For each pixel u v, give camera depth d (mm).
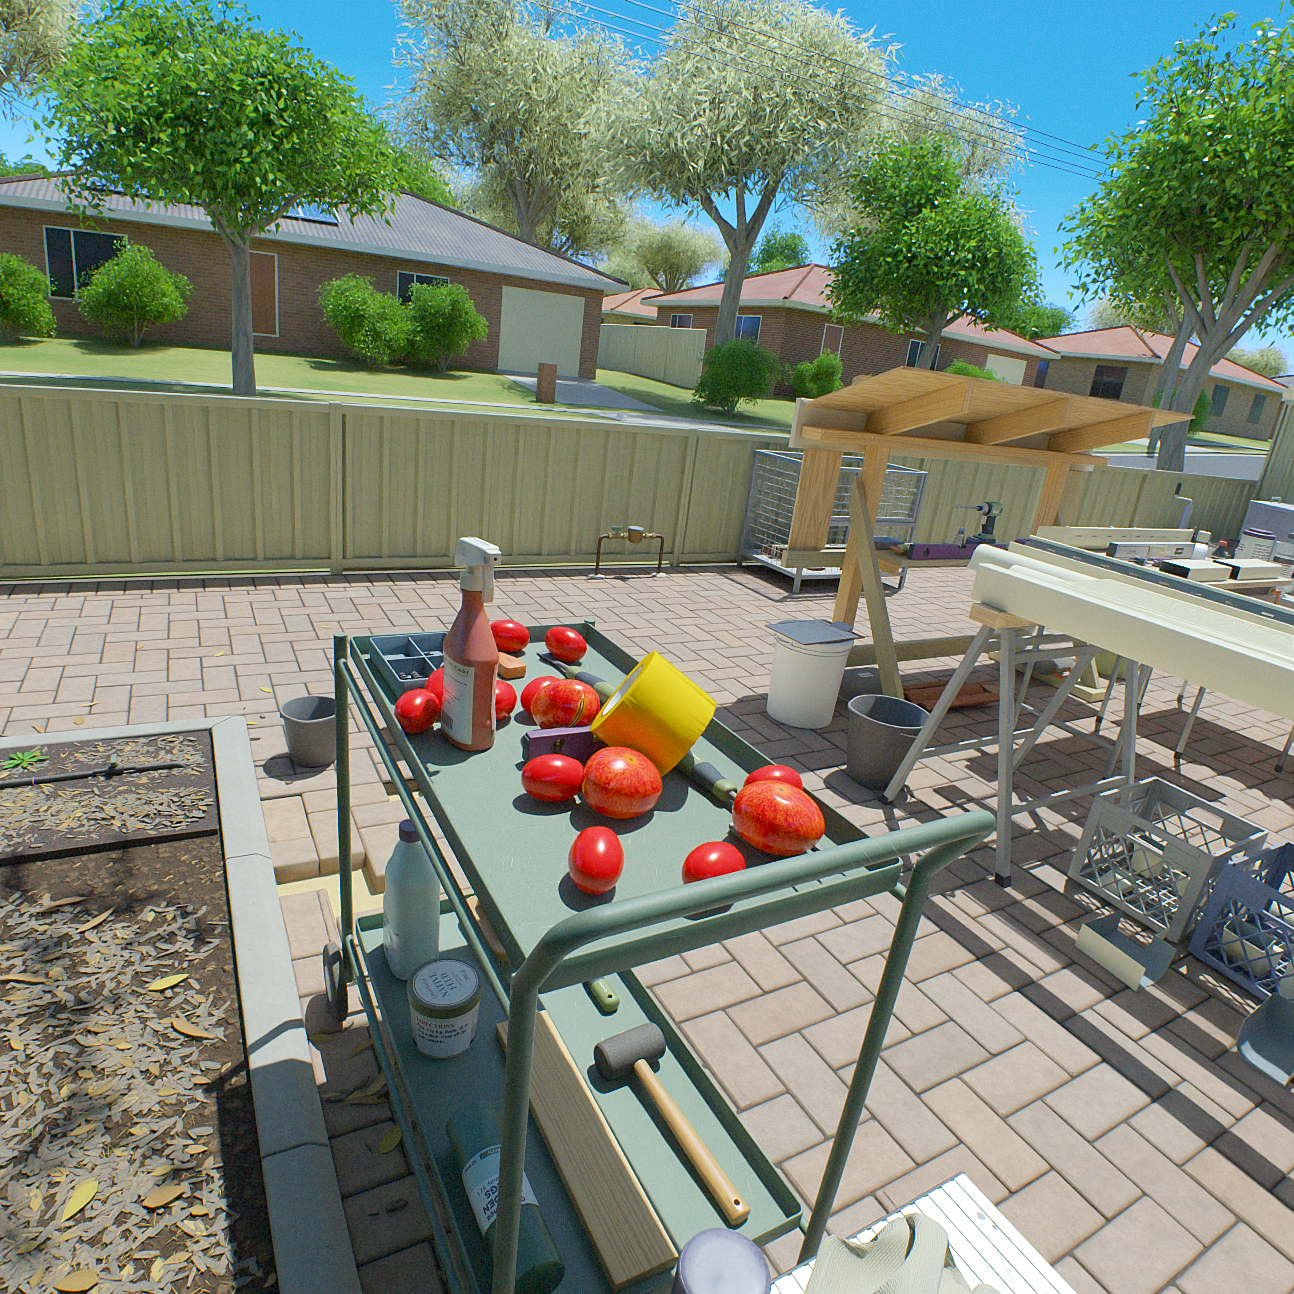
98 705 2622
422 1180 1066
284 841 2059
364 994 1366
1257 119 10130
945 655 3849
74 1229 1068
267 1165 1181
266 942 1622
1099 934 2057
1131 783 2525
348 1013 1561
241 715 2691
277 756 2458
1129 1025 1759
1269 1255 1262
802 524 3311
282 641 3348
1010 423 3393
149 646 3131
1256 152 9607
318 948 1716
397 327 20440
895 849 684
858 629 4482
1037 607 2043
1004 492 6740
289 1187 1154
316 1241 1086
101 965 1529
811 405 3108
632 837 899
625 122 20155
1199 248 11758
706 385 22477
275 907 1744
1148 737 3438
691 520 5321
